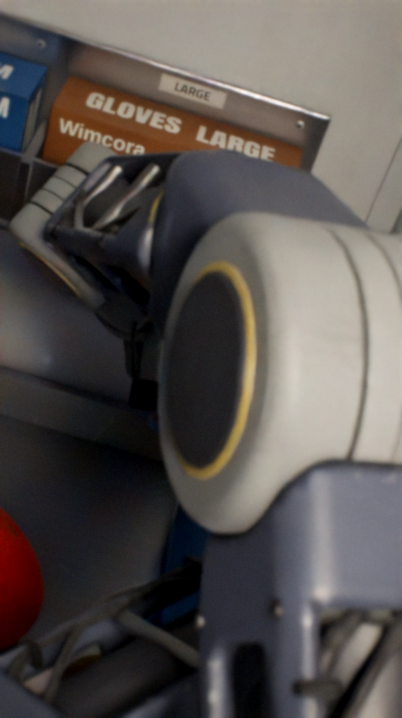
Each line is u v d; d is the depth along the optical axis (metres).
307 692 0.281
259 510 0.309
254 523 0.315
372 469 0.303
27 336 1.193
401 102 0.969
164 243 0.413
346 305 0.302
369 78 0.959
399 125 0.982
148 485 1.226
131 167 0.565
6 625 0.932
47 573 1.100
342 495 0.297
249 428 0.303
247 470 0.303
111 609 0.485
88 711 0.431
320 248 0.312
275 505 0.301
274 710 0.290
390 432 0.304
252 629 0.307
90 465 1.226
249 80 0.976
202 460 0.326
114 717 0.412
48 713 0.411
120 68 0.975
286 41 0.949
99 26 0.965
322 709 0.281
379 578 0.295
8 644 0.958
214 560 0.335
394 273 0.318
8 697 0.421
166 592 0.511
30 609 0.953
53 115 0.937
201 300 0.337
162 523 1.190
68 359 1.204
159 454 1.253
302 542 0.293
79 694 0.438
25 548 0.978
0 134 0.955
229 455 0.313
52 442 1.237
